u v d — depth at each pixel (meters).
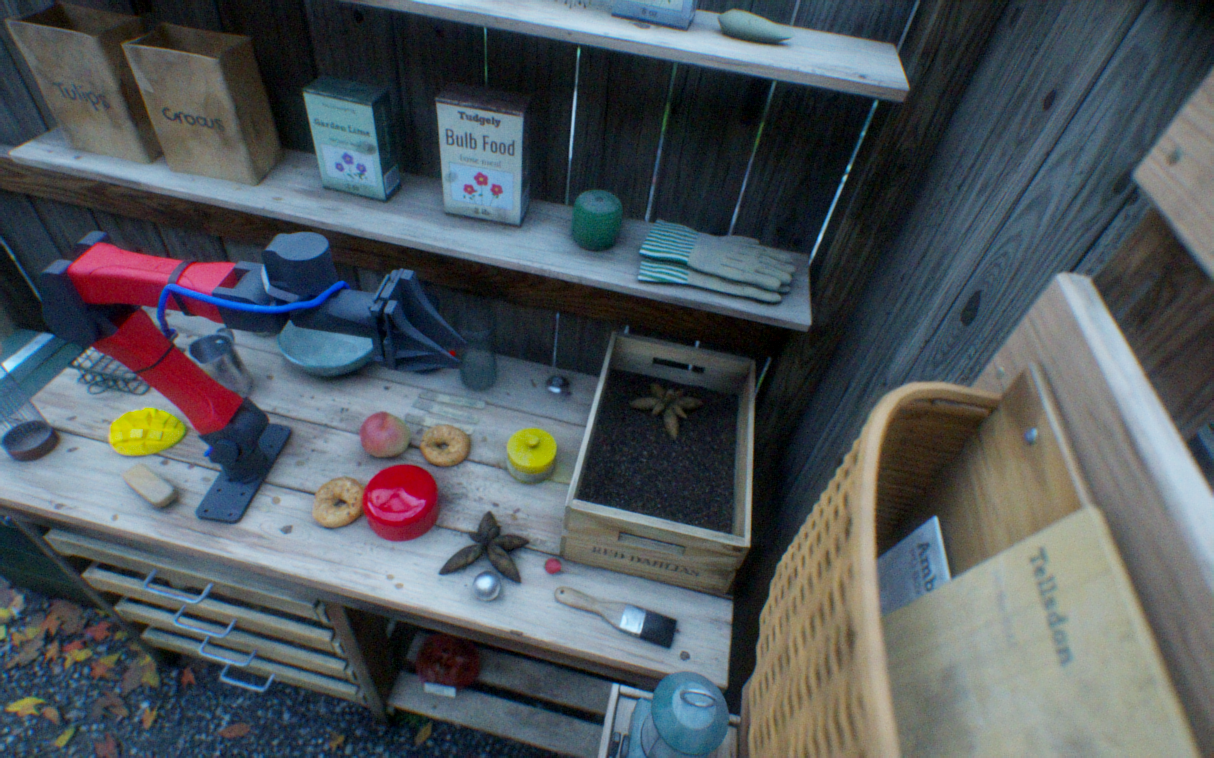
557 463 1.172
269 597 1.152
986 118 0.708
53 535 1.181
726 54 0.728
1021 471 0.342
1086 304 0.339
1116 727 0.235
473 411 1.238
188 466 1.092
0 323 1.597
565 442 1.207
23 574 1.629
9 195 1.403
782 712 0.356
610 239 0.974
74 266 0.774
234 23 1.024
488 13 0.751
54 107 1.002
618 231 0.981
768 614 0.446
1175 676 0.234
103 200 1.301
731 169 1.012
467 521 1.071
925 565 0.404
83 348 1.189
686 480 1.082
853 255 0.972
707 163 1.014
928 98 0.803
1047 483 0.319
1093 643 0.256
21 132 1.274
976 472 0.386
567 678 1.586
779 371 1.163
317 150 0.989
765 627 0.441
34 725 1.547
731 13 0.755
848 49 0.780
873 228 0.936
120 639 1.701
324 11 0.980
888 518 0.474
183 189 0.999
